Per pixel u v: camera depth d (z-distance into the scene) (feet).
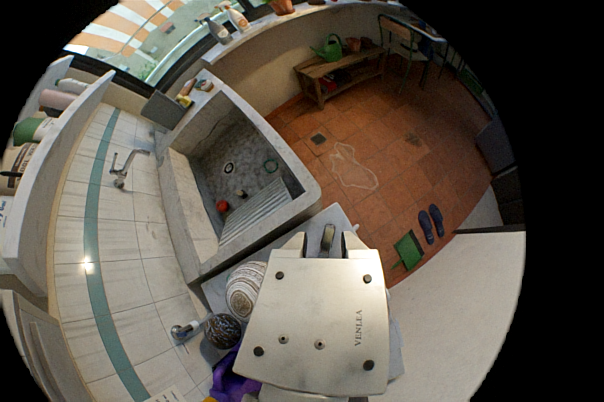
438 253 2.018
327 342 0.212
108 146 1.434
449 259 1.514
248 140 2.338
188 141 2.312
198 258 1.674
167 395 0.752
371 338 0.184
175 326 1.316
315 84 2.657
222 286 1.631
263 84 3.085
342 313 0.239
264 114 4.171
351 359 0.173
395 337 0.811
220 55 1.529
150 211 1.821
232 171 2.456
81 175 0.962
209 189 2.643
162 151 2.288
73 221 0.798
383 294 0.228
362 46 1.563
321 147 3.726
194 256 1.707
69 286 0.583
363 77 2.547
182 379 0.989
